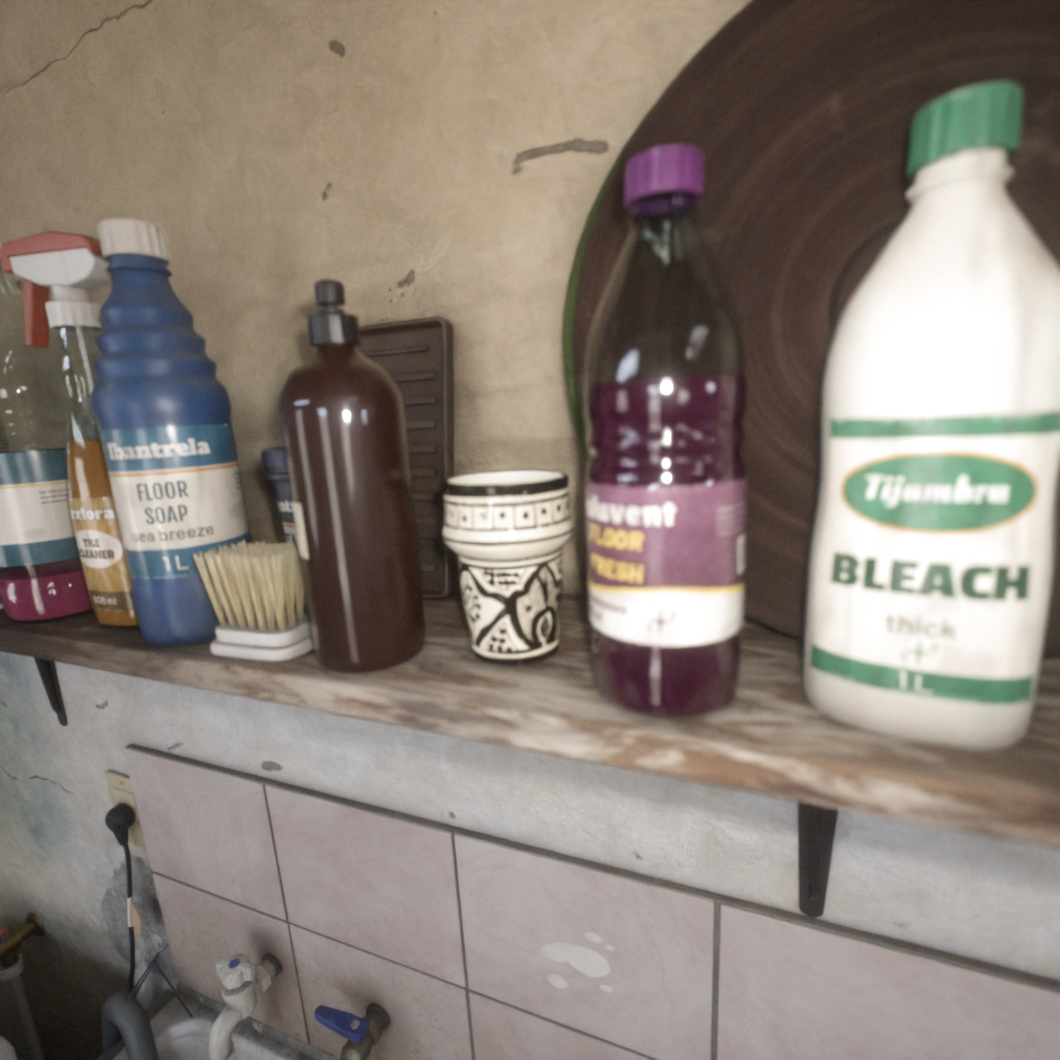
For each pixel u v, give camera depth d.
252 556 0.368
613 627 0.280
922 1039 0.448
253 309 0.548
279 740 0.673
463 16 0.417
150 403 0.375
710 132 0.327
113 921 0.927
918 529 0.235
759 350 0.331
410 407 0.491
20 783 0.942
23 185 0.627
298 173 0.497
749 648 0.357
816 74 0.305
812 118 0.308
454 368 0.482
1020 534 0.223
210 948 0.813
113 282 0.382
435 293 0.474
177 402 0.382
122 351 0.374
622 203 0.350
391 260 0.482
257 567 0.365
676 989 0.525
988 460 0.220
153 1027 0.819
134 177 0.566
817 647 0.274
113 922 0.928
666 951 0.520
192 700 0.719
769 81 0.313
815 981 0.471
